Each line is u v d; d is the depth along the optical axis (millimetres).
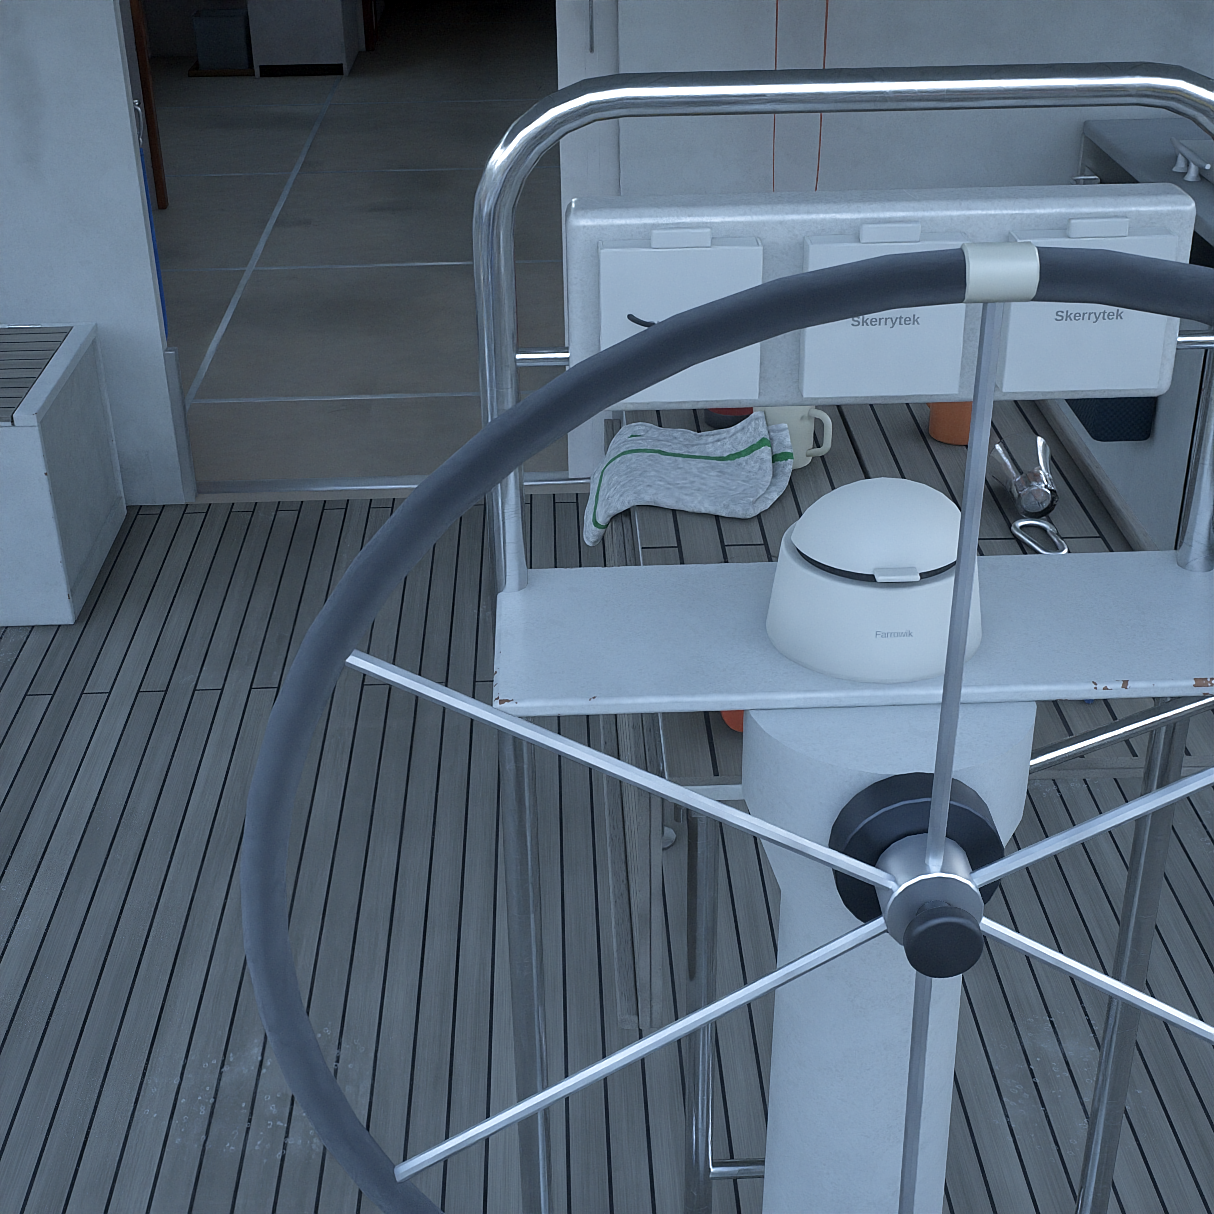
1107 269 963
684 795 1142
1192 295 970
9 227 3686
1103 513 2185
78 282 3747
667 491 2208
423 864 2792
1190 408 3081
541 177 6449
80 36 3509
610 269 1281
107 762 3064
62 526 3480
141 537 3849
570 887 2734
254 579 3666
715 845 1782
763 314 967
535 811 1579
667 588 1464
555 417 991
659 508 2209
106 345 3815
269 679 3305
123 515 3927
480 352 1369
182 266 5567
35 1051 2429
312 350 4873
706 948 1839
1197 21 3570
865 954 1366
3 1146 2274
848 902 1248
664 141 3648
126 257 3725
